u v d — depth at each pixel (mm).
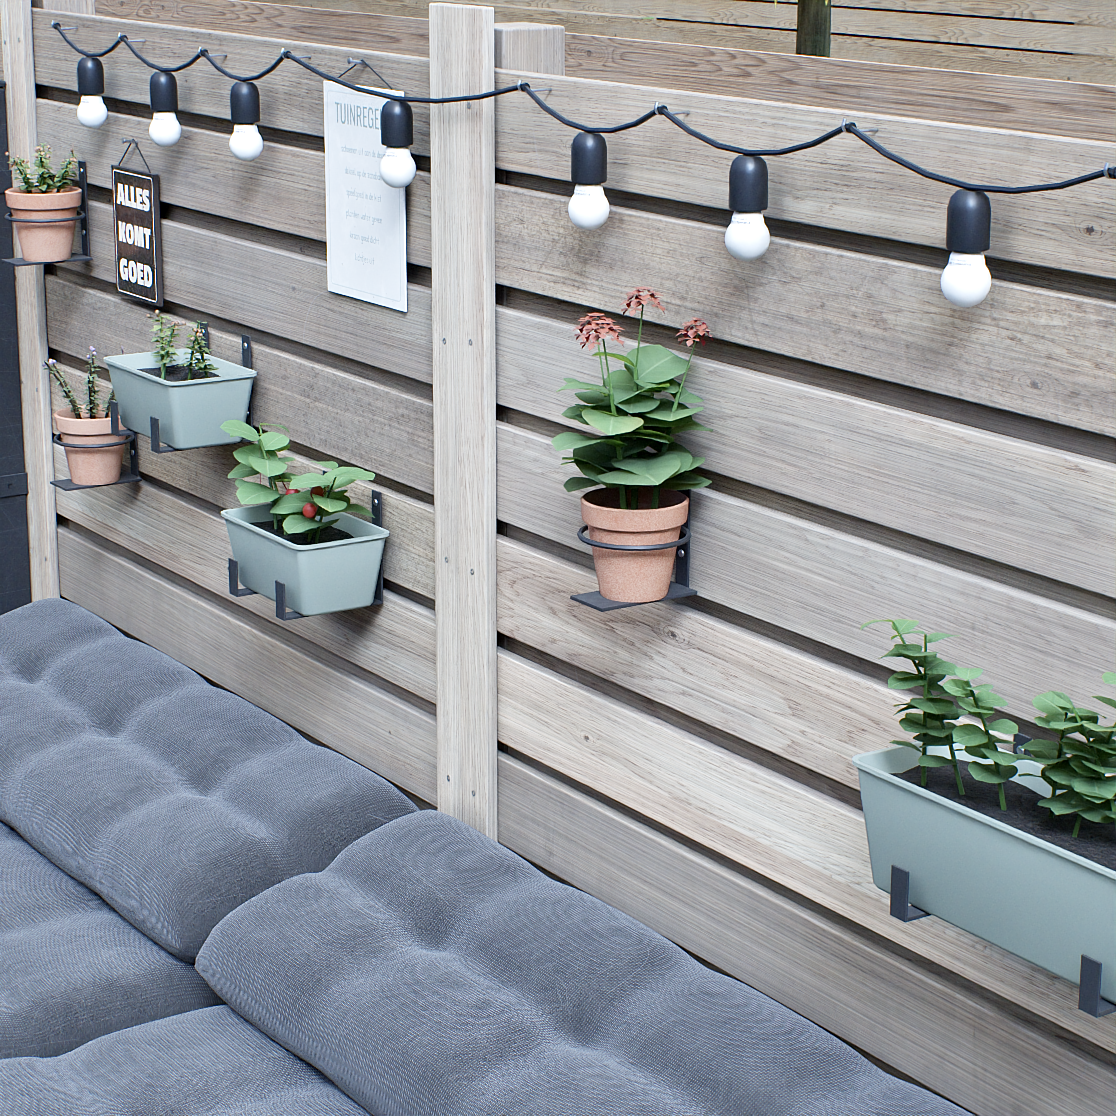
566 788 3102
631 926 2903
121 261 3913
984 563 2449
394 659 3401
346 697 3530
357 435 3398
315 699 3608
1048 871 2198
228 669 3829
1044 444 2359
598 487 2941
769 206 2612
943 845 2311
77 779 3544
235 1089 2930
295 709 3664
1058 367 2302
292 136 3474
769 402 2657
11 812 3633
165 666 3849
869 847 2408
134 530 4043
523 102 2962
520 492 3081
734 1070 2609
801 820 2710
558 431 3031
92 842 3427
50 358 4279
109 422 3896
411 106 3166
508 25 3054
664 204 2794
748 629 2775
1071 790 2278
